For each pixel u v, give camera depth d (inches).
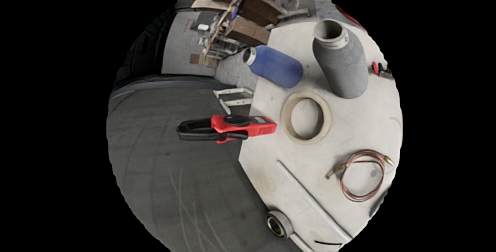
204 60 143.54
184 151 16.90
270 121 8.96
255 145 12.55
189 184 11.83
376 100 2.44
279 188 9.17
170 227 5.04
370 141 2.95
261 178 11.89
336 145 4.80
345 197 3.77
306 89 6.26
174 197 9.06
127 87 29.77
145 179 8.38
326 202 4.90
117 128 9.95
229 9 22.86
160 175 10.62
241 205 11.61
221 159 18.34
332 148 5.02
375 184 2.10
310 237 5.04
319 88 5.43
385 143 2.01
